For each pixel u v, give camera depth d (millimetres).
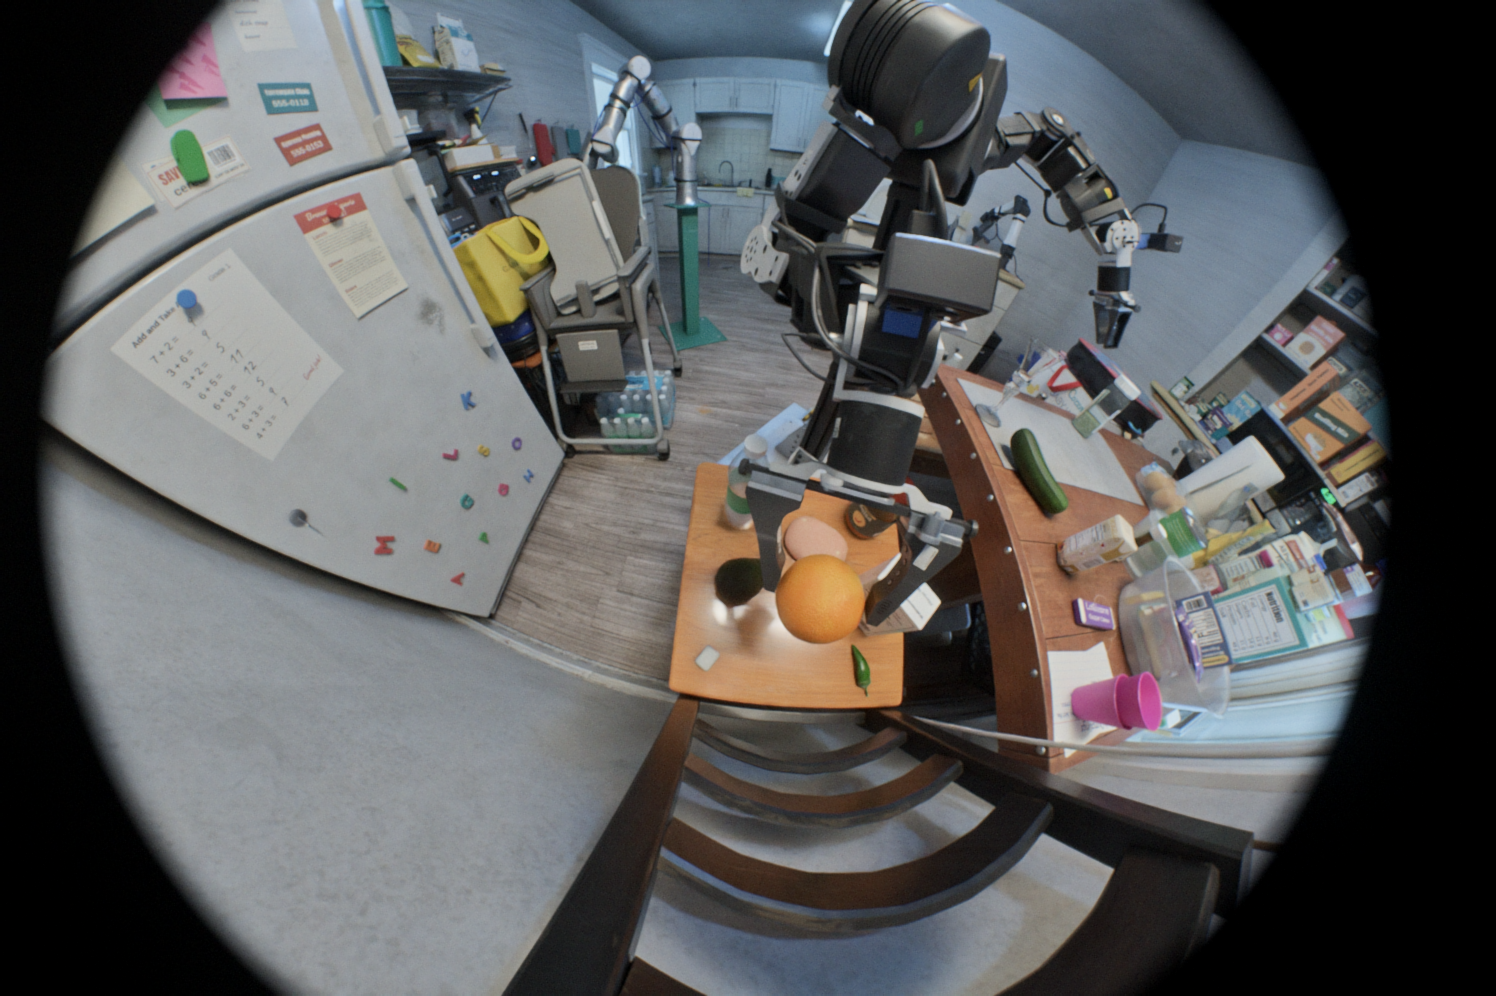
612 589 963
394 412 421
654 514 1146
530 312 879
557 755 239
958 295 70
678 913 73
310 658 131
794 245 200
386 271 317
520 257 682
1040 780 83
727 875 77
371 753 95
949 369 481
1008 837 62
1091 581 217
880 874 75
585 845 117
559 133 1112
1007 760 121
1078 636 181
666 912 73
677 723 234
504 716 281
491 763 172
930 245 68
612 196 722
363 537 367
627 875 59
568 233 737
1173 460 504
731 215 2694
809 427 598
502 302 719
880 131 122
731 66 1584
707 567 437
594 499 1176
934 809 172
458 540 644
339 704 113
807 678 340
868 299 135
